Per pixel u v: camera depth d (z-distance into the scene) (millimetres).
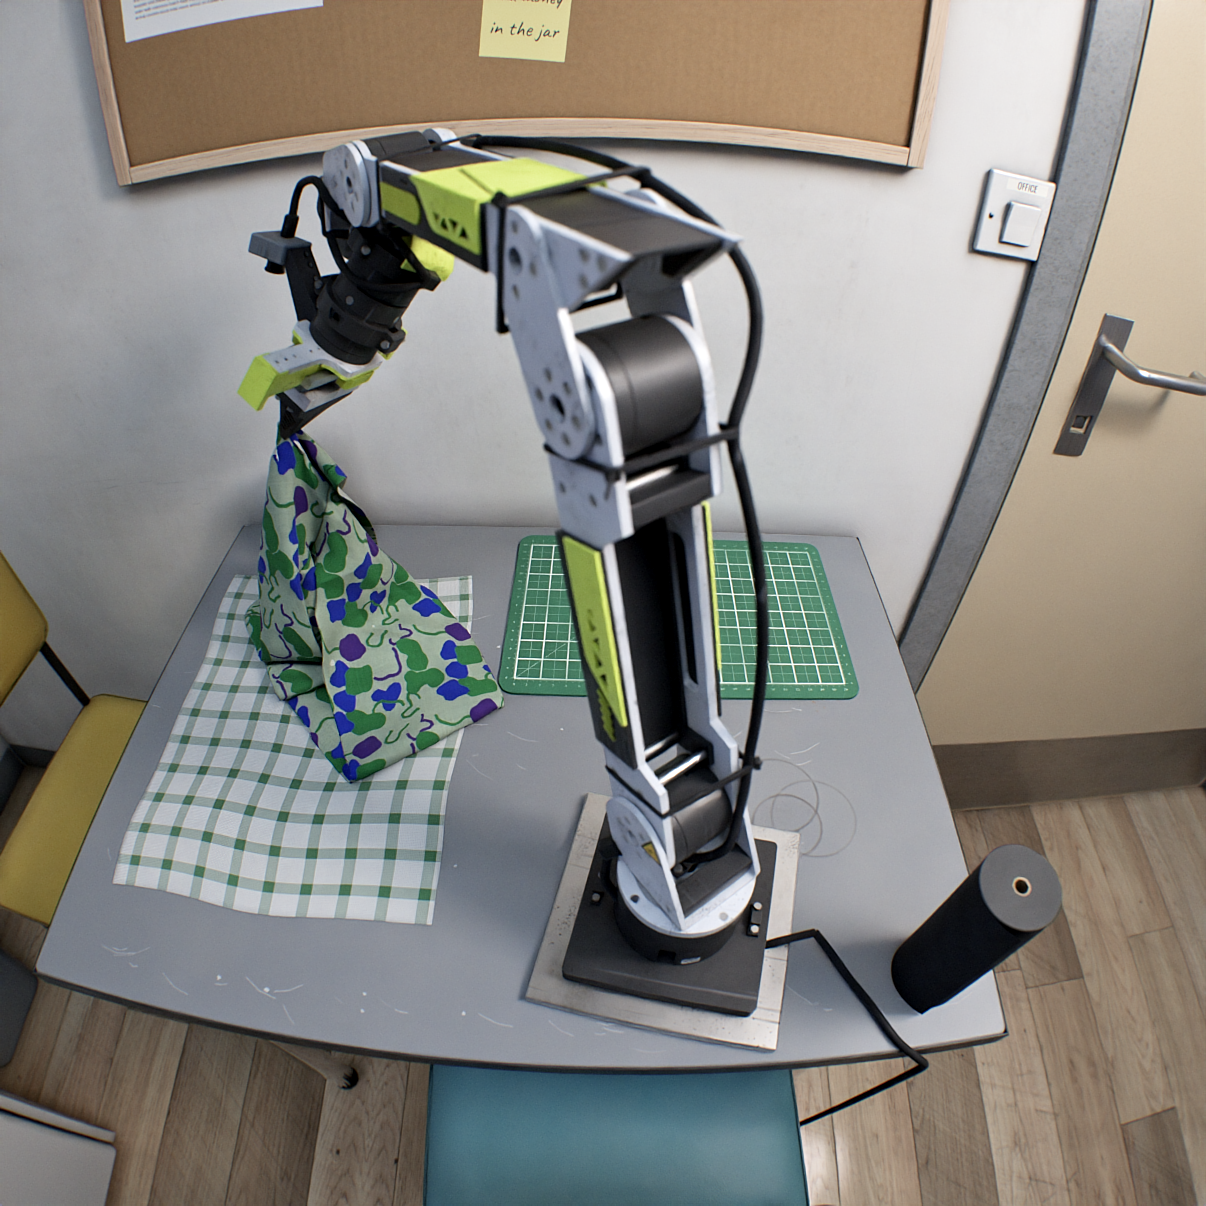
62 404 751
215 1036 1012
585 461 297
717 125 547
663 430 297
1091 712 1143
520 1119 604
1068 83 490
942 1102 948
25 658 821
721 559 829
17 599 809
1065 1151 847
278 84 517
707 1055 442
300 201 607
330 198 417
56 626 1041
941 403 746
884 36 482
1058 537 869
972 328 681
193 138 543
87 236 608
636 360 277
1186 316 634
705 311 690
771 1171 564
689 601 384
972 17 465
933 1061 1004
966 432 770
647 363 279
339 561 635
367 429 791
